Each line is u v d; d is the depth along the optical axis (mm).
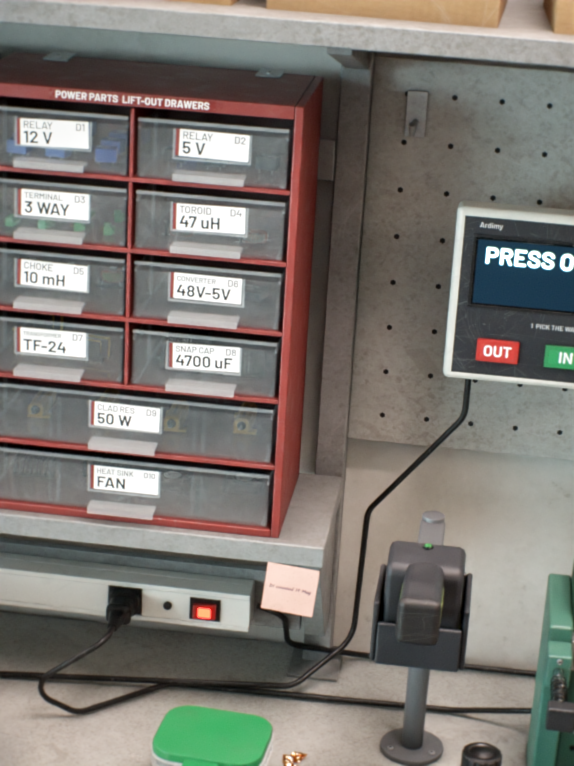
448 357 1663
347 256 1729
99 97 1535
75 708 1754
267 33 1452
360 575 1817
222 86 1583
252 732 1634
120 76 1600
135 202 1583
